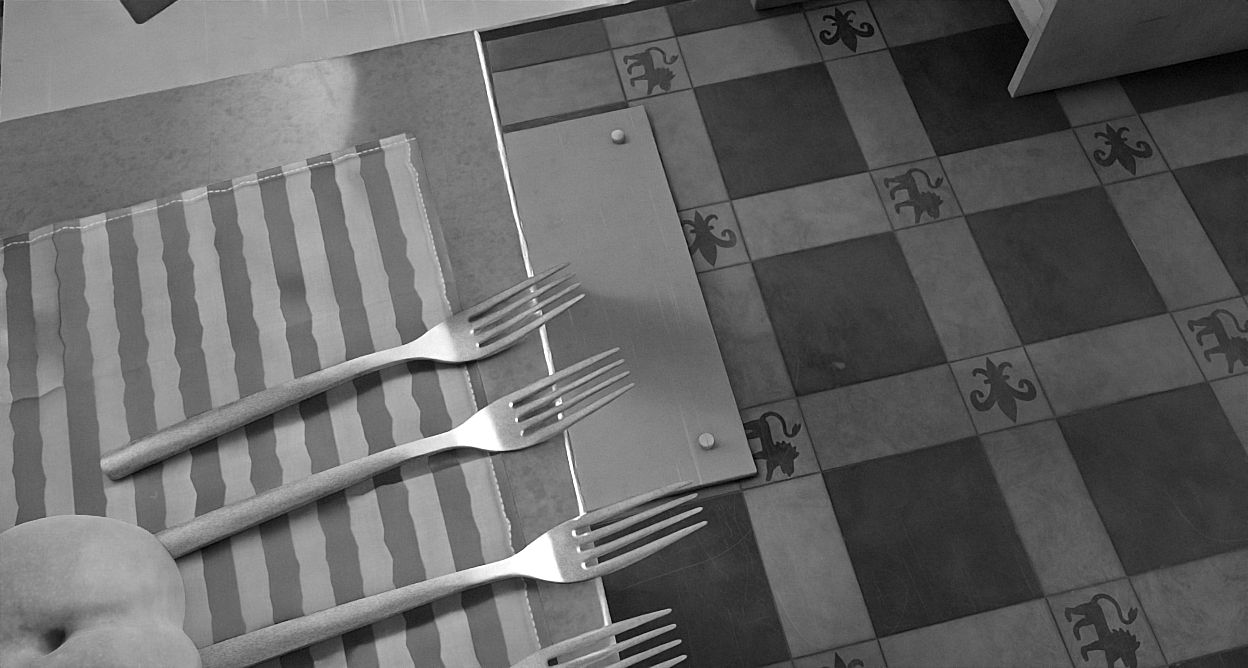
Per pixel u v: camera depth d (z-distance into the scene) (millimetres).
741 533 1275
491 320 447
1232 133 1519
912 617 1225
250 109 508
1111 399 1340
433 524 412
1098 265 1428
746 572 1254
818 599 1237
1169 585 1233
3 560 332
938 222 1466
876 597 1236
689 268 1427
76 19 651
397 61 519
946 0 1648
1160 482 1289
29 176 493
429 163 491
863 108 1558
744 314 1409
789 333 1395
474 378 439
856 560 1256
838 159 1518
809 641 1216
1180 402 1336
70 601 331
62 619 331
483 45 943
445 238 472
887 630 1219
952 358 1372
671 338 1380
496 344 442
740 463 1300
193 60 634
